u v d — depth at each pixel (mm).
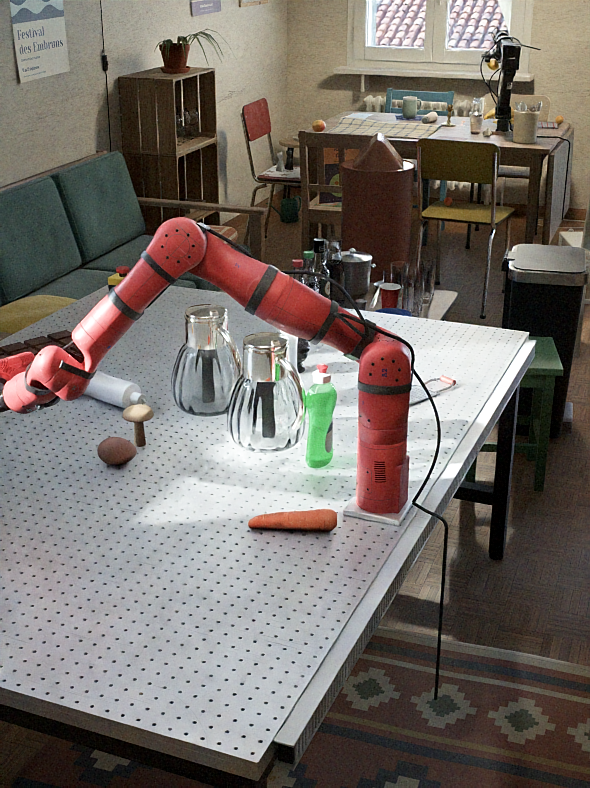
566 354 3835
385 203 4848
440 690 2649
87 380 1908
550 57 6737
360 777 2379
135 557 1894
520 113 5343
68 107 4819
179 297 3247
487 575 3136
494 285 5722
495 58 5756
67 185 4556
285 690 1562
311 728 1528
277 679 1585
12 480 2160
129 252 4812
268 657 1633
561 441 3964
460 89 6994
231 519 2017
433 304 4159
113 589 1801
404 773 2390
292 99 7396
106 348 1902
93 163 4768
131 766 2406
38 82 4572
